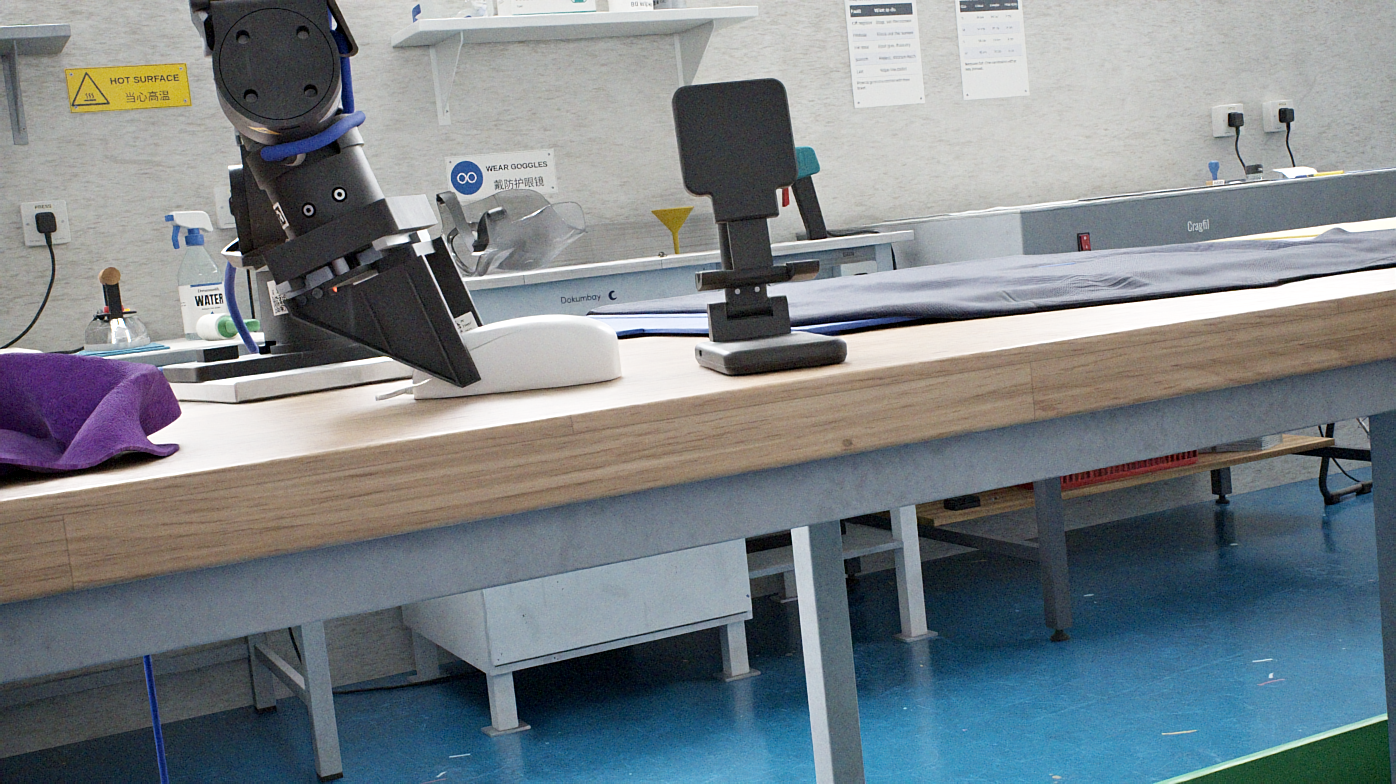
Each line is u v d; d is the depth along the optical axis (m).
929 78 4.215
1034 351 0.829
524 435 0.714
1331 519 4.255
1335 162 4.835
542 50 3.762
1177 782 1.821
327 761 2.948
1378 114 4.900
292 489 0.672
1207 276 1.151
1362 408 0.998
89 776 3.142
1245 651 3.147
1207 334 0.877
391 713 3.359
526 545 0.770
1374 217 3.649
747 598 3.306
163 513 0.650
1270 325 0.896
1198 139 4.607
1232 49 4.644
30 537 0.629
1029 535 4.423
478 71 3.699
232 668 3.529
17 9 3.283
